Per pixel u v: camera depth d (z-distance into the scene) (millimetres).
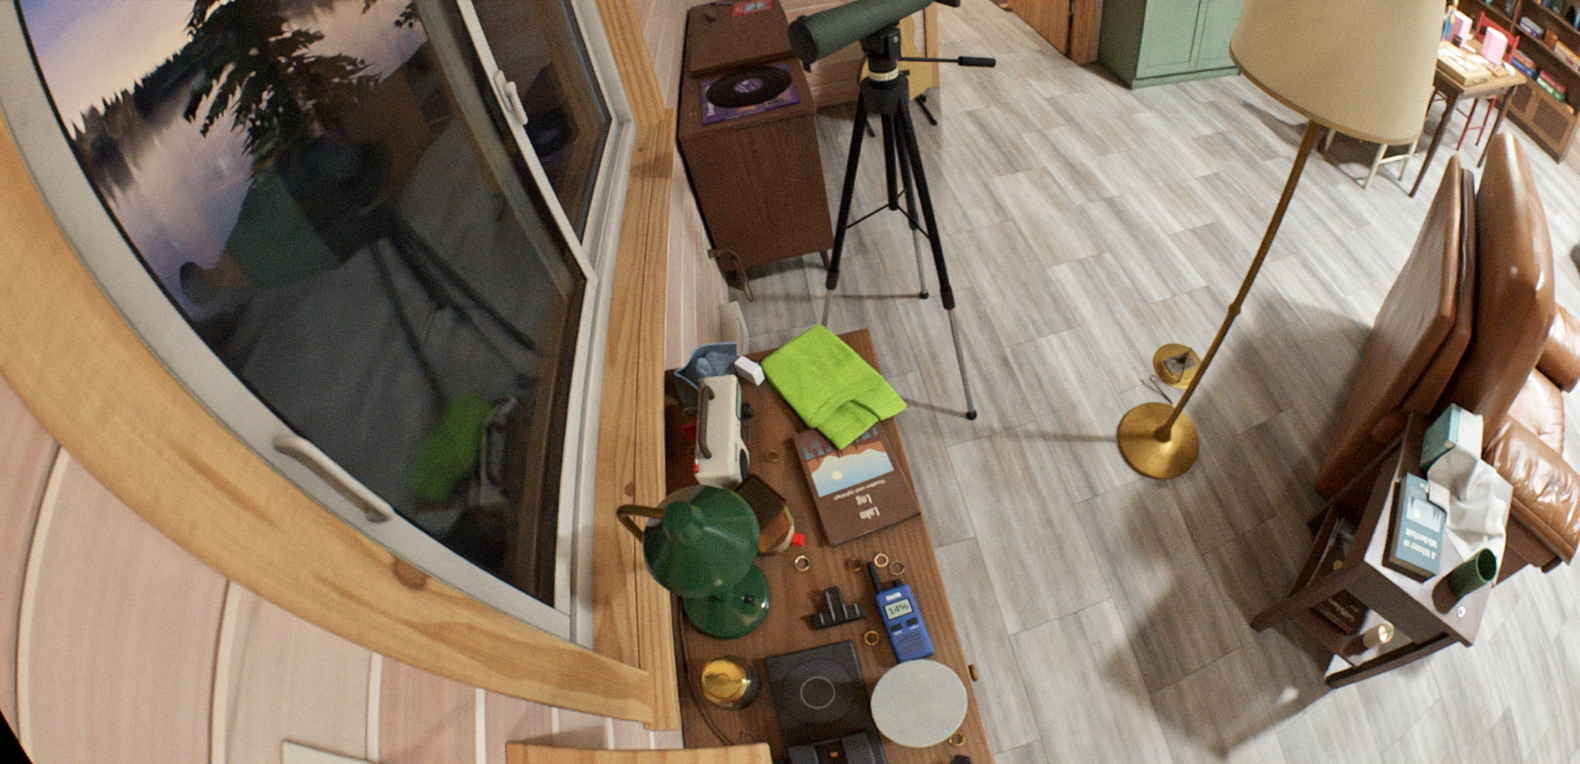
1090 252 2212
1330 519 1098
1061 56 3501
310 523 210
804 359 1085
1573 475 510
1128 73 3089
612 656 596
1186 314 1910
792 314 2178
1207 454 1501
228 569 139
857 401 1004
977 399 1805
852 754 542
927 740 475
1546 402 767
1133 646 1141
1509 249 671
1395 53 536
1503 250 695
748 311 2215
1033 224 2376
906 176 1571
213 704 92
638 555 707
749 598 749
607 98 1465
